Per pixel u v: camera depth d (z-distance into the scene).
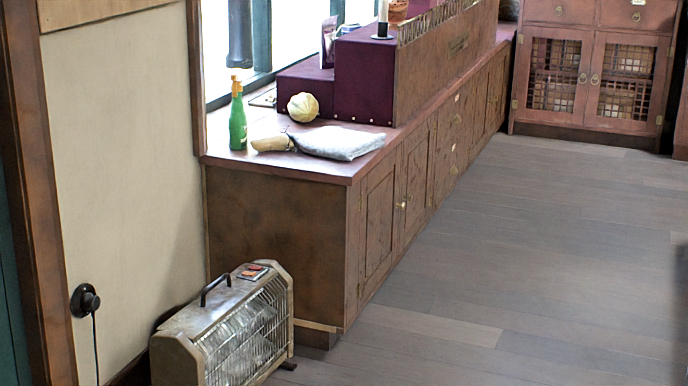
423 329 2.533
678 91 4.369
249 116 2.684
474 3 3.406
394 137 2.504
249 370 2.096
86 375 1.982
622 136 4.256
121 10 1.873
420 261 2.976
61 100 1.756
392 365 2.345
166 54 2.104
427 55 2.813
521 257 3.024
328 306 2.354
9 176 1.680
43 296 1.774
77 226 1.868
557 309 2.668
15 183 1.681
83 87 1.817
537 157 4.098
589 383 2.282
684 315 2.648
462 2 3.198
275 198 2.296
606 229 3.280
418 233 3.023
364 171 2.270
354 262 2.363
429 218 3.151
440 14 2.925
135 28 1.965
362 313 2.617
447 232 3.220
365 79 2.572
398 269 2.912
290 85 2.669
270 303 2.137
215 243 2.420
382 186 2.520
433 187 3.138
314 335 2.404
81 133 1.834
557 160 4.061
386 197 2.577
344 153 2.267
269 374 2.216
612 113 4.297
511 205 3.497
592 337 2.510
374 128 2.587
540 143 4.312
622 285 2.834
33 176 1.687
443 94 3.004
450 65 3.146
